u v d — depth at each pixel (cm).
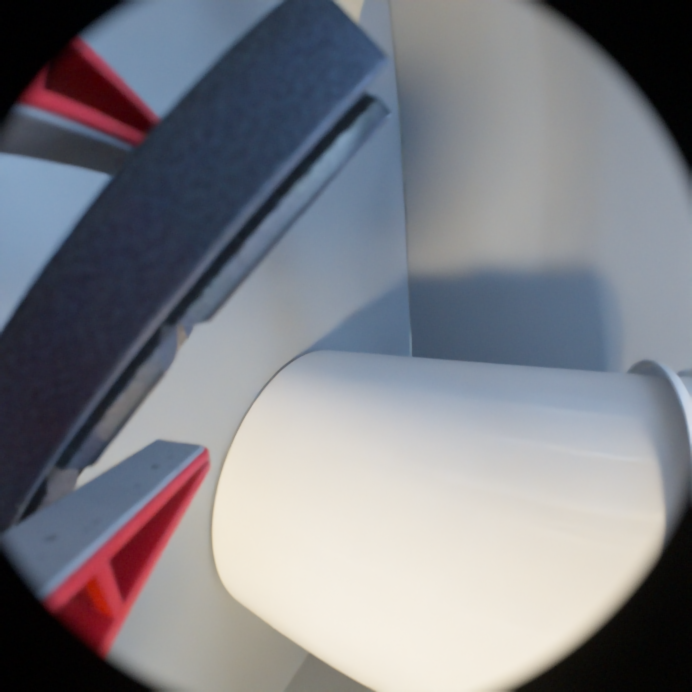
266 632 31.2
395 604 16.2
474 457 17.7
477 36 38.7
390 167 46.1
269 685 32.2
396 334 53.6
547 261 44.6
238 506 22.9
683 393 15.3
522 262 46.3
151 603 20.2
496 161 43.5
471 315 52.7
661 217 35.6
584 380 20.5
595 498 14.1
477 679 13.5
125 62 15.9
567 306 45.1
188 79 19.4
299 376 27.8
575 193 40.0
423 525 16.8
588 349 45.5
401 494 18.1
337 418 22.8
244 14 22.1
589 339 45.0
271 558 20.8
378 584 16.9
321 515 19.6
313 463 21.4
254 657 29.7
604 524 13.3
